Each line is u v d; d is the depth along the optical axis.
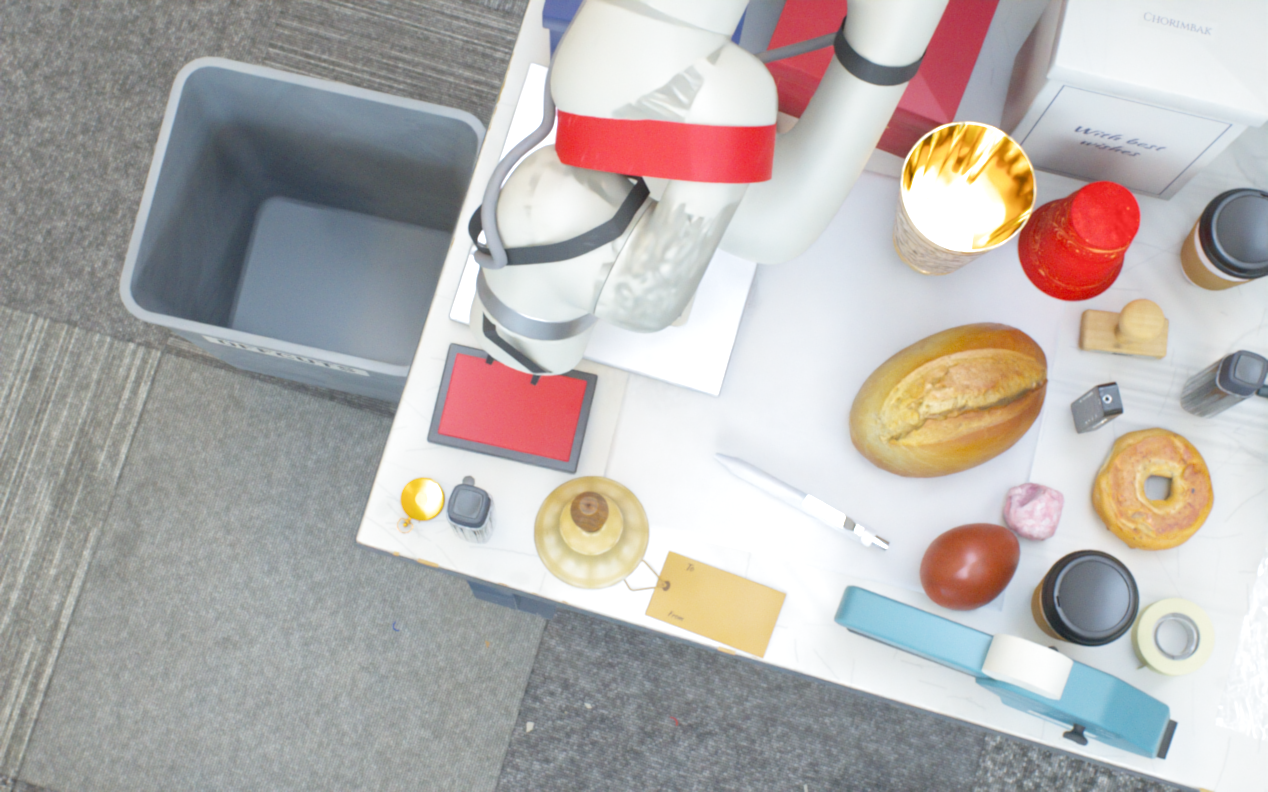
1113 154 1.609
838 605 1.555
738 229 1.386
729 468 1.631
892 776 2.494
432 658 2.504
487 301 1.323
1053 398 1.657
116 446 2.536
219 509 2.527
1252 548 1.641
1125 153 1.601
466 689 2.499
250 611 2.508
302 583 2.515
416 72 2.622
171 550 2.517
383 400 2.553
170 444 2.538
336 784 2.477
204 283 2.427
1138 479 1.619
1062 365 1.661
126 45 2.619
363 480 2.537
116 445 2.536
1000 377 1.581
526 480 1.636
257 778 2.476
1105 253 1.573
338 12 2.632
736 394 1.651
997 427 1.579
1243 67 1.455
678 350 1.645
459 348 1.641
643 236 1.254
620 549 1.599
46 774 2.471
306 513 2.529
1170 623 1.630
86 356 2.553
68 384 2.547
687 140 1.227
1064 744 1.613
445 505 1.631
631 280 1.257
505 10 2.638
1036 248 1.645
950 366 1.578
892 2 1.286
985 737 2.504
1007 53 1.703
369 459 2.541
